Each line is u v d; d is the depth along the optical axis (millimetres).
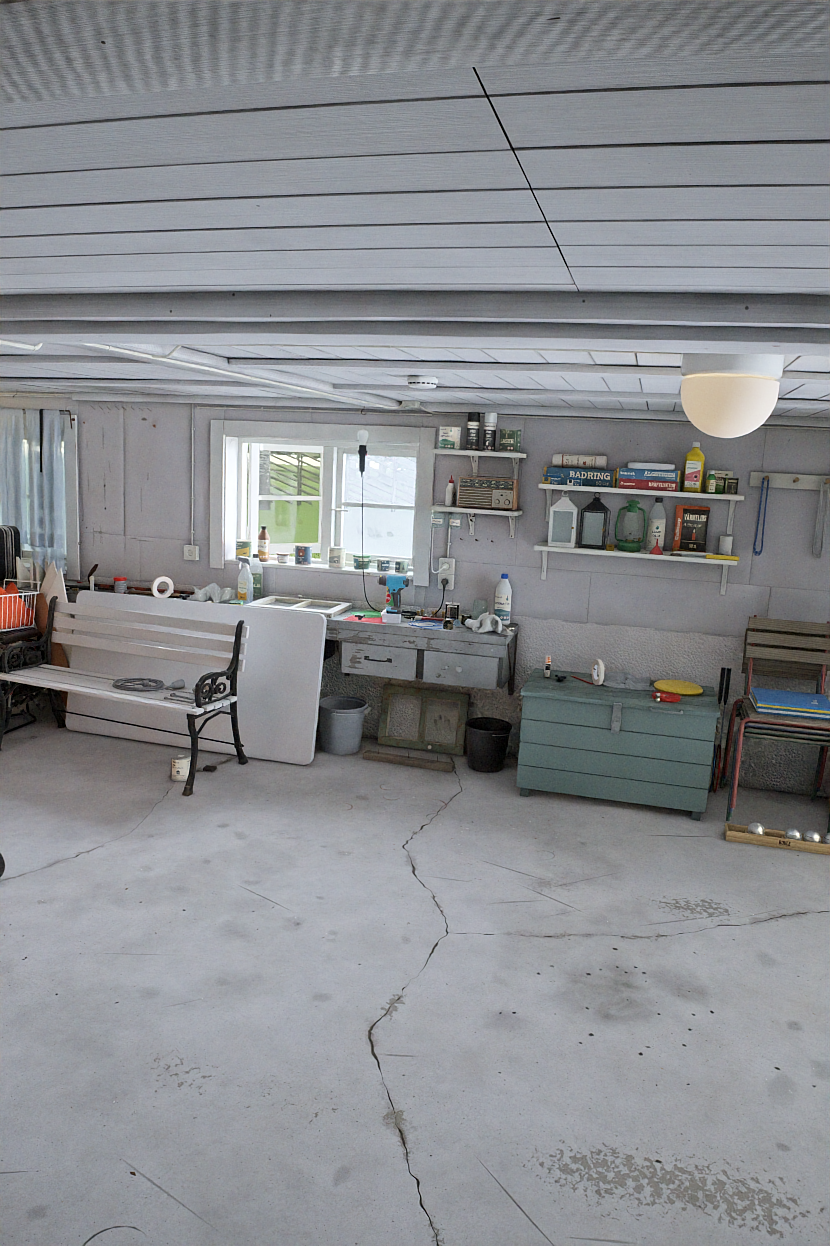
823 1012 2645
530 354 2313
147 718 4775
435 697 4872
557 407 4437
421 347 2207
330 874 3397
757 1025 2572
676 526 4369
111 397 5088
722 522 4359
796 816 4182
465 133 746
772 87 618
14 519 5668
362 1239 1795
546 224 1026
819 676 4235
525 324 1506
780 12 471
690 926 3129
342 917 3085
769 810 4244
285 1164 1983
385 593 4889
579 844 3773
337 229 1097
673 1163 2035
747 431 2014
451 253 1201
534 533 4615
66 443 5240
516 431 4407
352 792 4233
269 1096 2198
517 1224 1850
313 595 5004
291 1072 2290
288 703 4571
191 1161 1975
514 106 683
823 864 3673
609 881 3446
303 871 3411
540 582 4650
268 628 4608
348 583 4936
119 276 1477
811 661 4160
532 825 3949
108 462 5208
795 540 4282
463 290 1475
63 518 5282
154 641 4565
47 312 1695
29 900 3077
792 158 761
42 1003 2512
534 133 740
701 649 4493
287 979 2702
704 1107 2225
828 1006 2676
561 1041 2468
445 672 4462
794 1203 1926
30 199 1015
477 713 4872
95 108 722
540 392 3418
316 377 3372
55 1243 1738
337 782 4351
